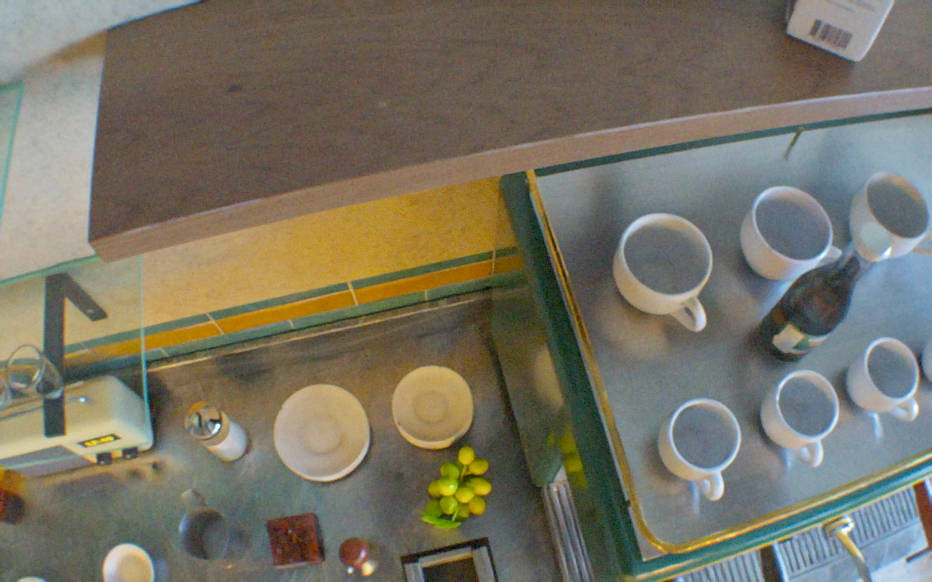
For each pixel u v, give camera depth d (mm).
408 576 901
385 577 967
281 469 1034
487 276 1038
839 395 622
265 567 970
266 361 1074
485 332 1130
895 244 630
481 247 950
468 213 866
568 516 909
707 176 727
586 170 729
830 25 446
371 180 419
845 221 705
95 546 971
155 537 983
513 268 757
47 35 466
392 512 1008
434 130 429
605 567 598
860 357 586
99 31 483
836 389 625
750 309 661
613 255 686
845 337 648
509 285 808
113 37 475
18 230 660
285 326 1020
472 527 999
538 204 674
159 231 408
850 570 955
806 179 728
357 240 860
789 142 750
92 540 975
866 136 758
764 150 744
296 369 1103
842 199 718
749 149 744
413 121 432
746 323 655
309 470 1001
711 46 464
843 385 627
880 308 661
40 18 449
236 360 1045
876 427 608
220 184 414
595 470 602
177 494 1013
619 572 567
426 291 1033
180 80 452
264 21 475
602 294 668
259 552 979
